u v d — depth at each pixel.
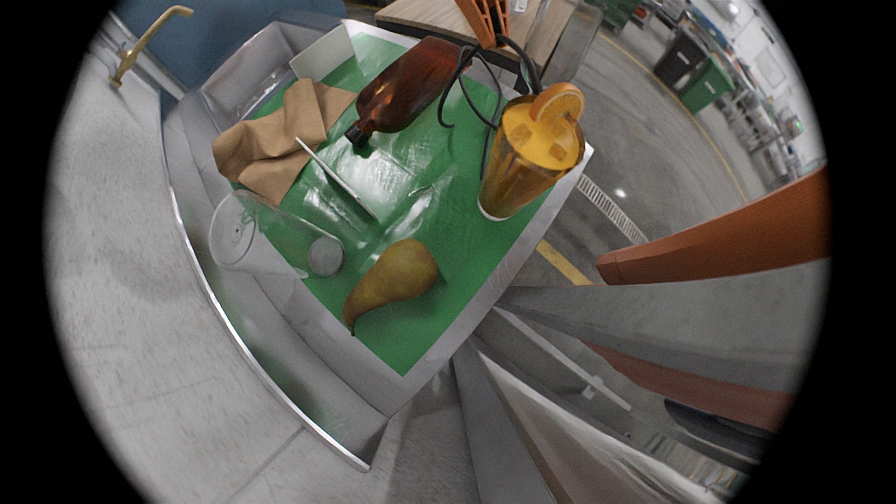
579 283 1.139
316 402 0.173
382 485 0.131
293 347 0.222
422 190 0.290
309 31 0.400
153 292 0.100
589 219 1.214
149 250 0.118
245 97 0.545
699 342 0.051
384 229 0.280
